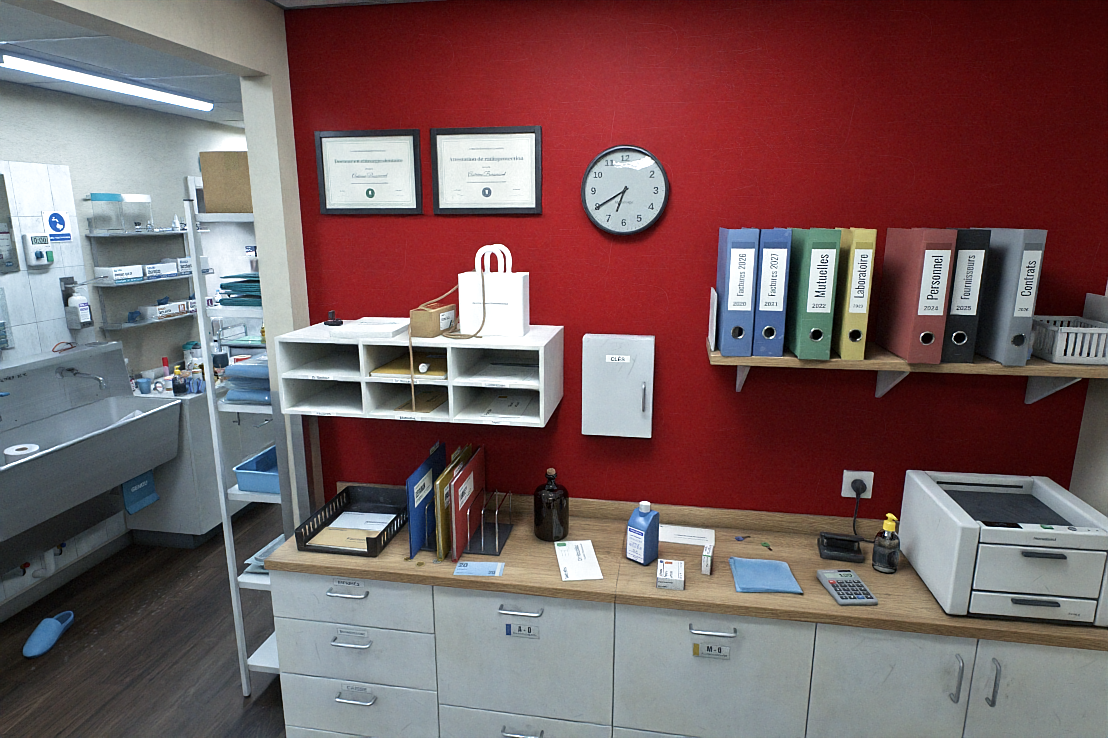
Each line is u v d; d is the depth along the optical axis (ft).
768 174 6.181
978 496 6.096
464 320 6.259
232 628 10.259
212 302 14.255
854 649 5.525
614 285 6.656
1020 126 5.745
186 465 12.248
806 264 5.424
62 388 11.088
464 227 6.793
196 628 10.261
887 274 5.953
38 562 10.984
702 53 6.055
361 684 6.492
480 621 6.099
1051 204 5.834
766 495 6.856
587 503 7.160
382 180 6.801
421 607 6.177
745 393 6.664
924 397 6.373
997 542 5.213
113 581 11.582
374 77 6.619
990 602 5.323
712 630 5.713
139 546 12.801
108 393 12.003
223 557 12.383
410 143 6.668
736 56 6.012
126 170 12.466
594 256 6.627
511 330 6.202
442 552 6.256
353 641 6.397
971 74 5.724
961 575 5.313
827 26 5.834
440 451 7.014
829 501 6.755
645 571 6.114
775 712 5.779
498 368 6.481
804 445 6.675
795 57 5.931
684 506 6.999
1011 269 5.257
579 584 5.902
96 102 11.767
